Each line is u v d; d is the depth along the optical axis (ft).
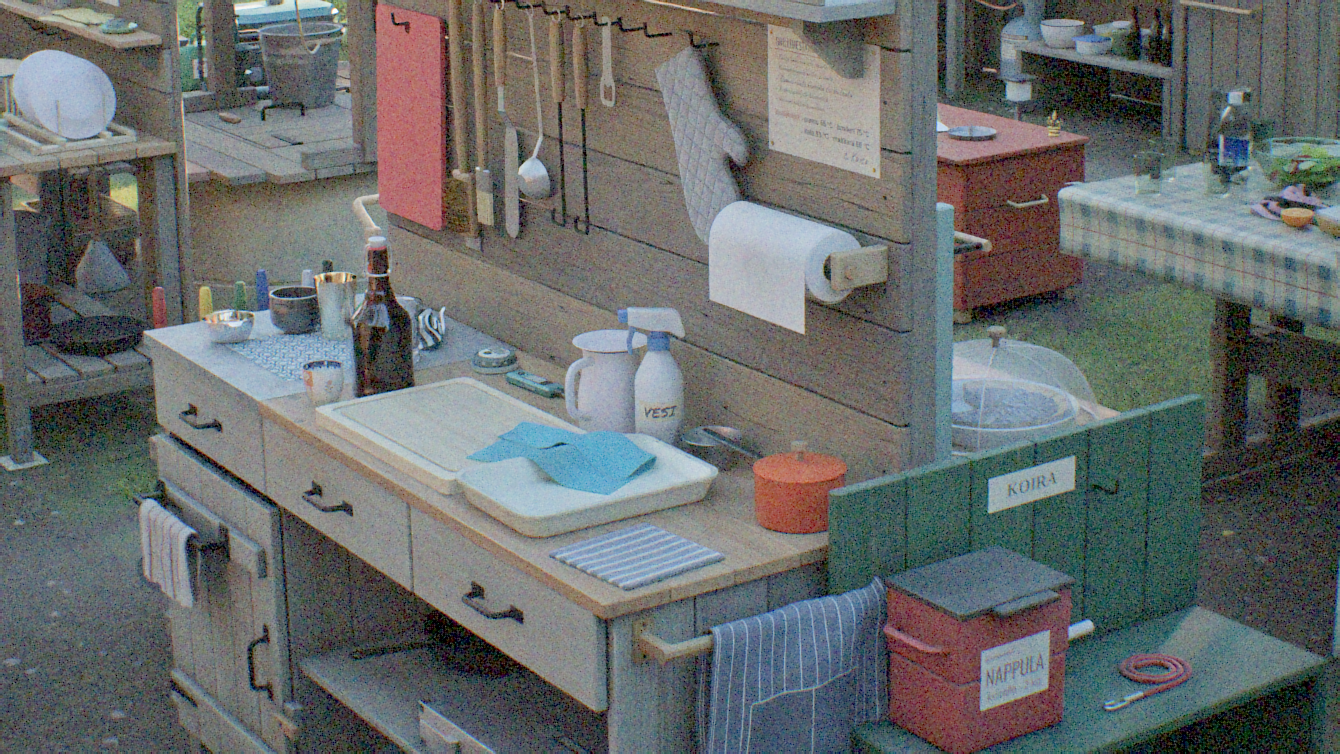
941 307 11.116
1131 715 10.555
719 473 11.558
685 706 10.390
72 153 20.224
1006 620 10.199
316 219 22.041
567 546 10.665
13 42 23.789
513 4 13.215
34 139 20.846
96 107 20.508
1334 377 18.391
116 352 21.069
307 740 13.263
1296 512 18.530
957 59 35.314
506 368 13.214
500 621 10.825
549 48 12.952
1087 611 11.342
